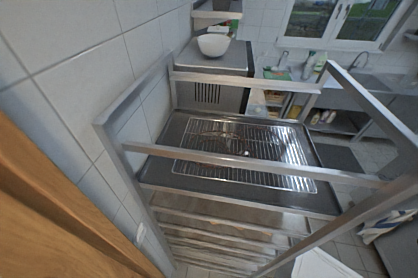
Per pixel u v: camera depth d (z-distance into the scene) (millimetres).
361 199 1744
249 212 638
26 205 234
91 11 314
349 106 2262
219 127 728
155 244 898
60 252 280
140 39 492
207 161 374
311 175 346
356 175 358
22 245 221
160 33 620
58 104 275
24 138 210
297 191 493
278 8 2227
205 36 807
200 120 761
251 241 711
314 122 2689
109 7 357
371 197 351
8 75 208
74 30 286
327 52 2469
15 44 211
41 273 252
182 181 533
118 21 390
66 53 277
